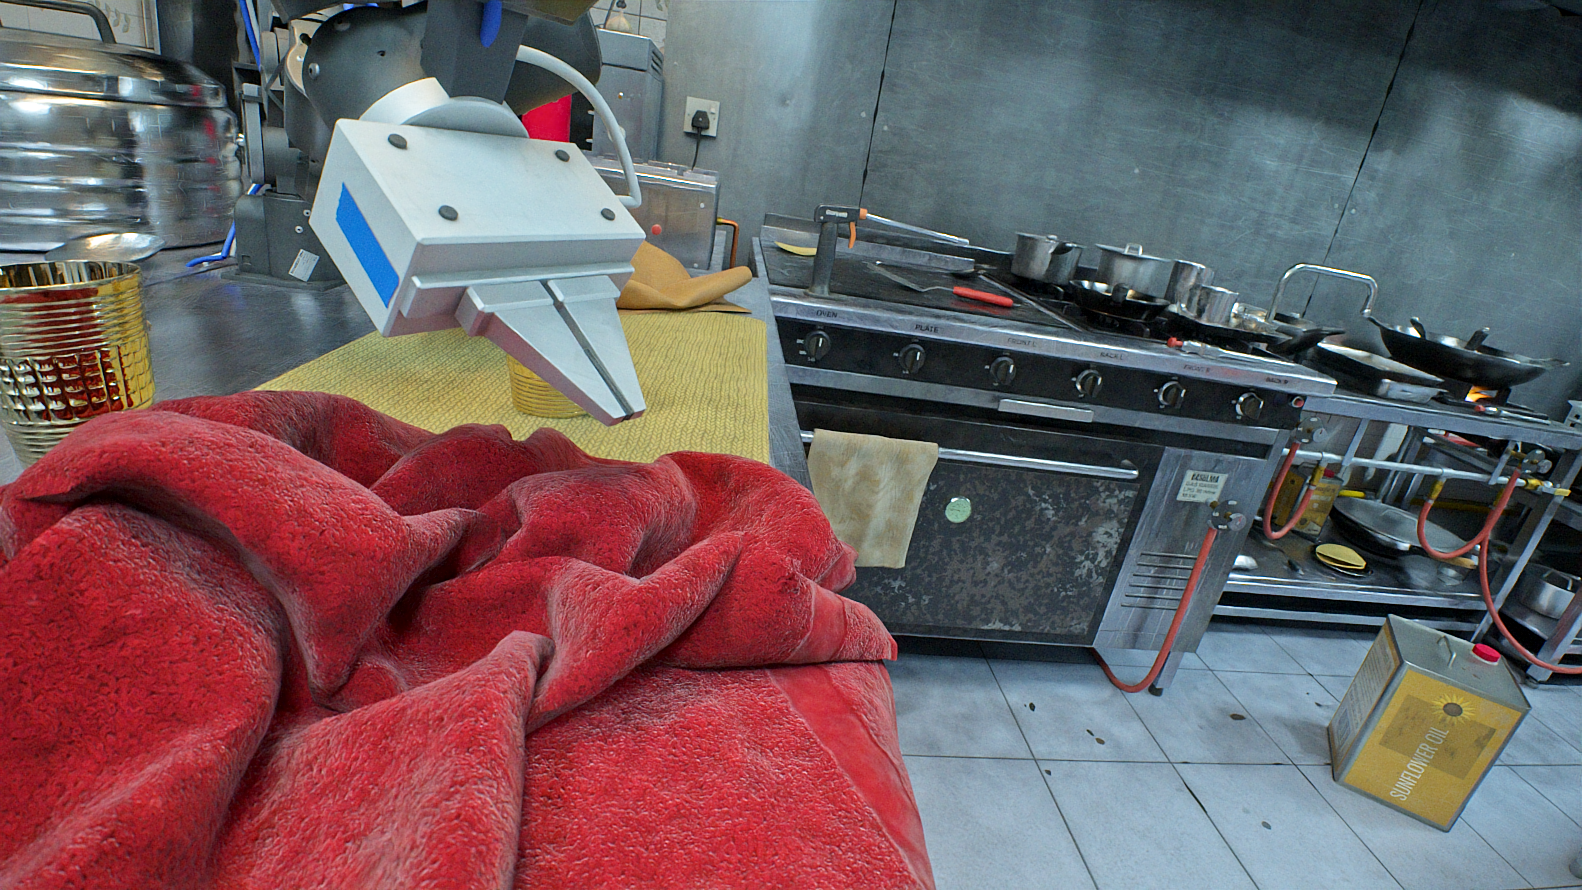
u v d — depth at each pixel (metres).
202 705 0.179
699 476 0.349
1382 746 1.506
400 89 0.251
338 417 0.312
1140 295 1.610
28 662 0.159
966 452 1.334
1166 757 1.576
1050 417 1.440
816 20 1.876
